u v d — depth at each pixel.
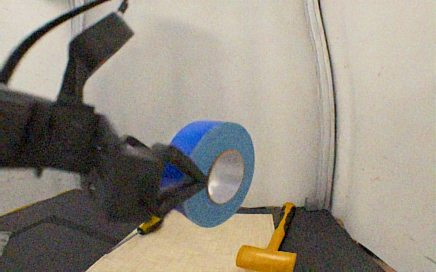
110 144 0.075
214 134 0.185
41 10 0.583
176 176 0.169
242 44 0.562
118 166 0.068
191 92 0.603
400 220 0.239
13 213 0.479
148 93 0.649
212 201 0.194
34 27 0.556
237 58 0.569
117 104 0.682
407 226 0.233
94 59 0.095
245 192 0.251
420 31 0.218
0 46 0.495
